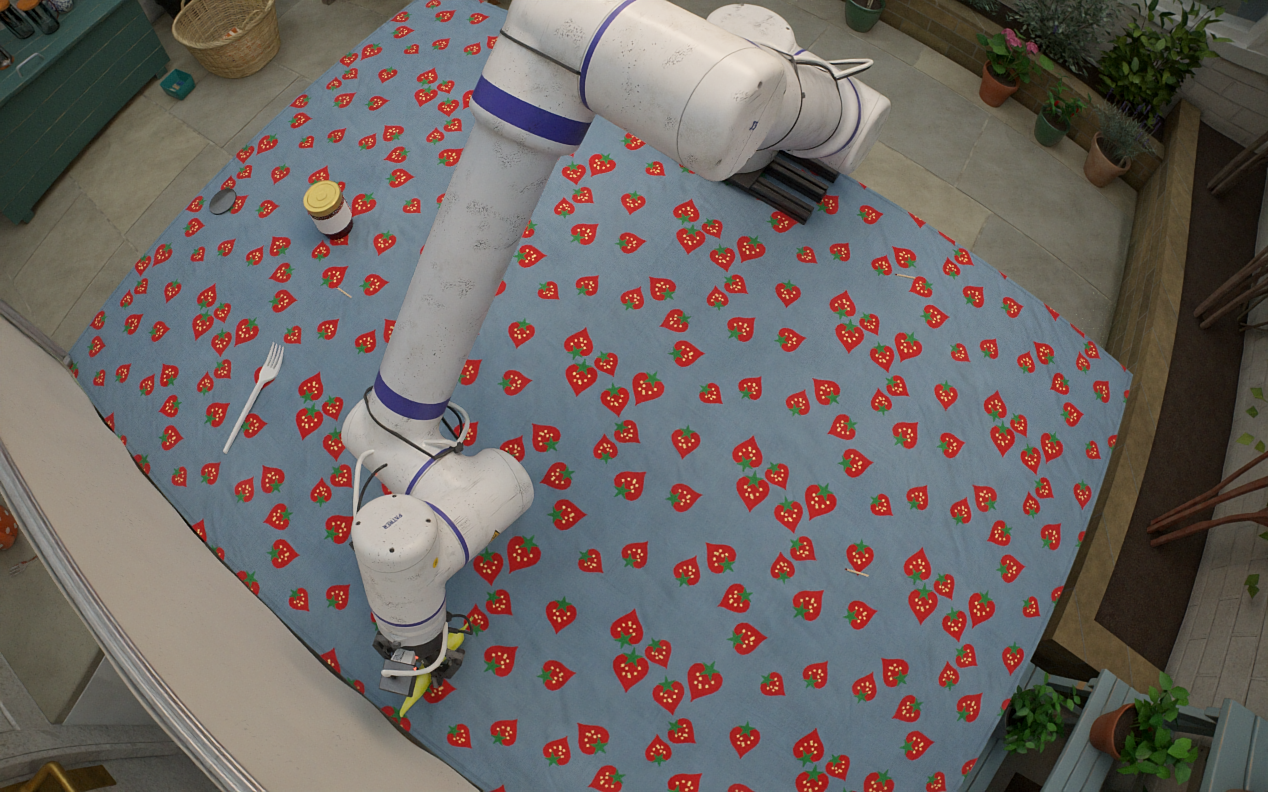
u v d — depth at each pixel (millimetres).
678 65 575
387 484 898
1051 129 2313
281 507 1126
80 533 644
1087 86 2266
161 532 940
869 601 1066
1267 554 1244
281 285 1285
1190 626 1382
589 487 1140
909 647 1036
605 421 1181
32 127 2138
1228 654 1197
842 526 1112
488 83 667
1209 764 919
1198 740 1142
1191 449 1612
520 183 720
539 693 1021
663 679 1028
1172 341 1707
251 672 751
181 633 666
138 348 1241
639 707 1013
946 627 1045
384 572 754
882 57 2578
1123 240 2271
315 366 1221
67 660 812
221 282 1292
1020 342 1234
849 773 964
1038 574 1070
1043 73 2306
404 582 769
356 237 1322
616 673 1032
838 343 1232
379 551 742
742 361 1220
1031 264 2213
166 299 1281
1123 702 1195
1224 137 2126
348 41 2630
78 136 2385
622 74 598
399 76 1488
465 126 1423
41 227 2349
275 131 1439
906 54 2594
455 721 1003
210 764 441
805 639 1047
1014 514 1112
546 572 1090
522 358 1224
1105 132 2188
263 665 808
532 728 1001
